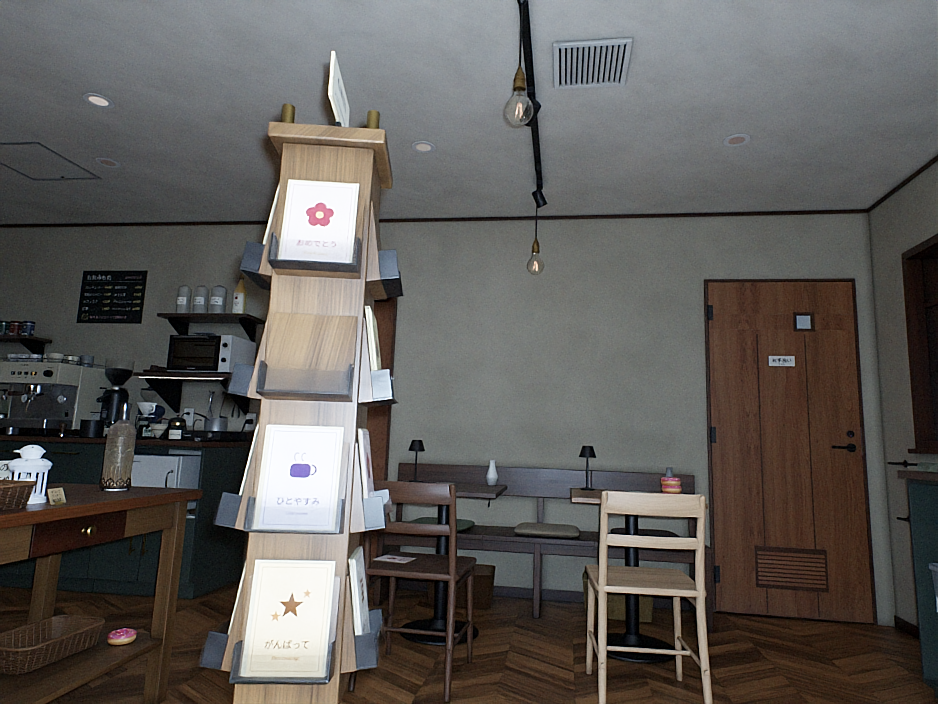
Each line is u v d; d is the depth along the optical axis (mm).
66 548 1795
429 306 4220
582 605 3708
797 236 3948
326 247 974
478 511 3960
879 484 3660
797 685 2581
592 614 2625
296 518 907
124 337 4507
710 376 3879
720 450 3803
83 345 4544
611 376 3974
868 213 3905
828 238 3919
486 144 3213
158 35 2434
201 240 4543
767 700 2412
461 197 3922
